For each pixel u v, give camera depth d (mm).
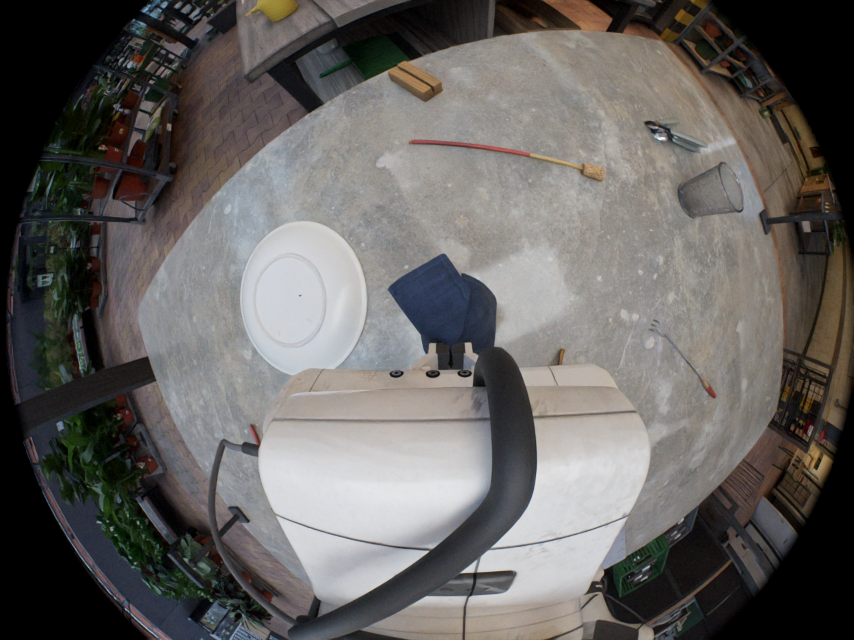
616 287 363
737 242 304
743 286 314
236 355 448
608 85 304
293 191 395
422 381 155
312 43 288
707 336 346
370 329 410
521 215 366
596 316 372
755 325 315
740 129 677
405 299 223
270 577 1826
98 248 1485
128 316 1536
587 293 370
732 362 339
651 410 378
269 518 513
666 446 382
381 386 152
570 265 368
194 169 1252
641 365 372
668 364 365
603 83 305
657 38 672
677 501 392
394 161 374
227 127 1188
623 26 300
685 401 367
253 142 1186
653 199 332
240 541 1740
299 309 392
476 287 223
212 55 1089
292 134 382
